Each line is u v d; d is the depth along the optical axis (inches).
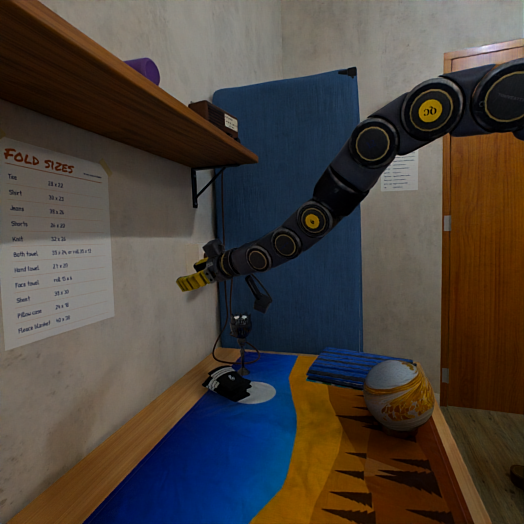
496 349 73.96
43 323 19.68
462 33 70.56
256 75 61.21
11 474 17.92
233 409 26.49
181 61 35.31
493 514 49.07
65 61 13.86
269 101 39.45
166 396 29.03
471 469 57.95
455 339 76.25
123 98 17.75
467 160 72.34
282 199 40.06
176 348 34.03
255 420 24.82
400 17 73.70
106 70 14.71
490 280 73.10
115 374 25.49
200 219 39.42
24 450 18.58
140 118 20.88
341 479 18.62
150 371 29.76
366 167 13.22
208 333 41.21
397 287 79.00
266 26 68.13
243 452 21.20
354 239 37.90
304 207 15.35
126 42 26.94
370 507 16.70
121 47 26.37
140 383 28.38
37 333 19.31
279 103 39.23
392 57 74.87
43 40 12.38
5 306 17.58
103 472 19.85
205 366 35.46
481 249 73.08
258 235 41.30
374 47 75.78
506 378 73.90
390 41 74.71
